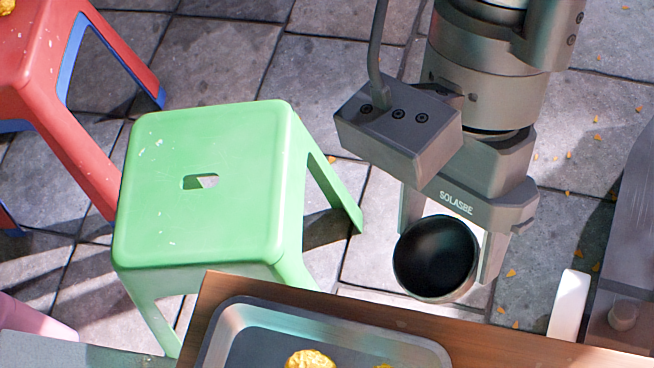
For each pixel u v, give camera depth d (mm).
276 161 1245
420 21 1851
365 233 1700
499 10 520
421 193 641
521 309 1642
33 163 1796
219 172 1246
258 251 1203
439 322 831
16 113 1345
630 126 1751
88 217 1744
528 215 630
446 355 795
